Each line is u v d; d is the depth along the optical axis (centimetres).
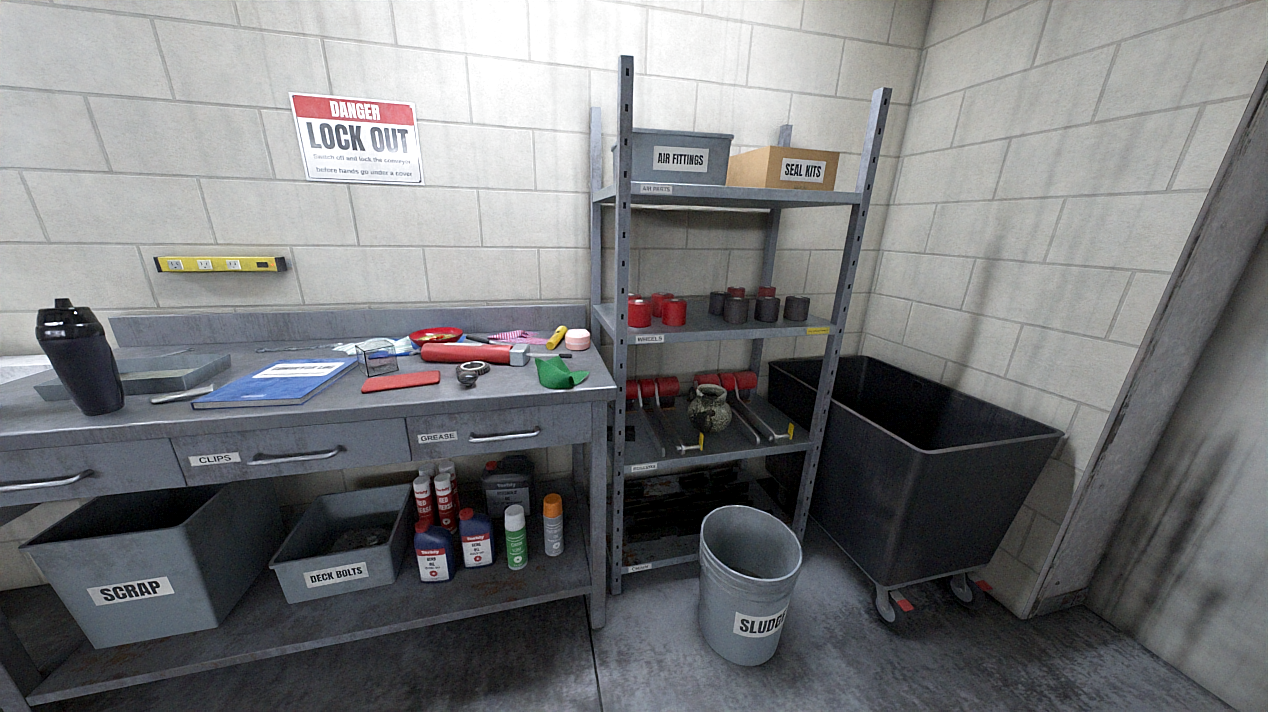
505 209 141.5
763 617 113.2
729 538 139.5
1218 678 115.6
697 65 142.3
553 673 117.5
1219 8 92.9
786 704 111.2
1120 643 130.2
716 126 150.3
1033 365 130.2
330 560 114.8
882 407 180.7
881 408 181.2
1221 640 114.8
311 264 132.4
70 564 94.3
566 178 143.2
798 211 169.0
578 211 147.6
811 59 151.3
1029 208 129.2
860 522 132.9
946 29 151.5
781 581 109.3
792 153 115.0
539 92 133.2
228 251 126.0
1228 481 112.1
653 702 111.0
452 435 96.9
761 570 138.0
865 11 150.7
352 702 109.5
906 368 174.5
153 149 114.7
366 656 121.0
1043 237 126.1
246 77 114.7
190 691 111.4
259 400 86.9
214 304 129.3
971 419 144.8
